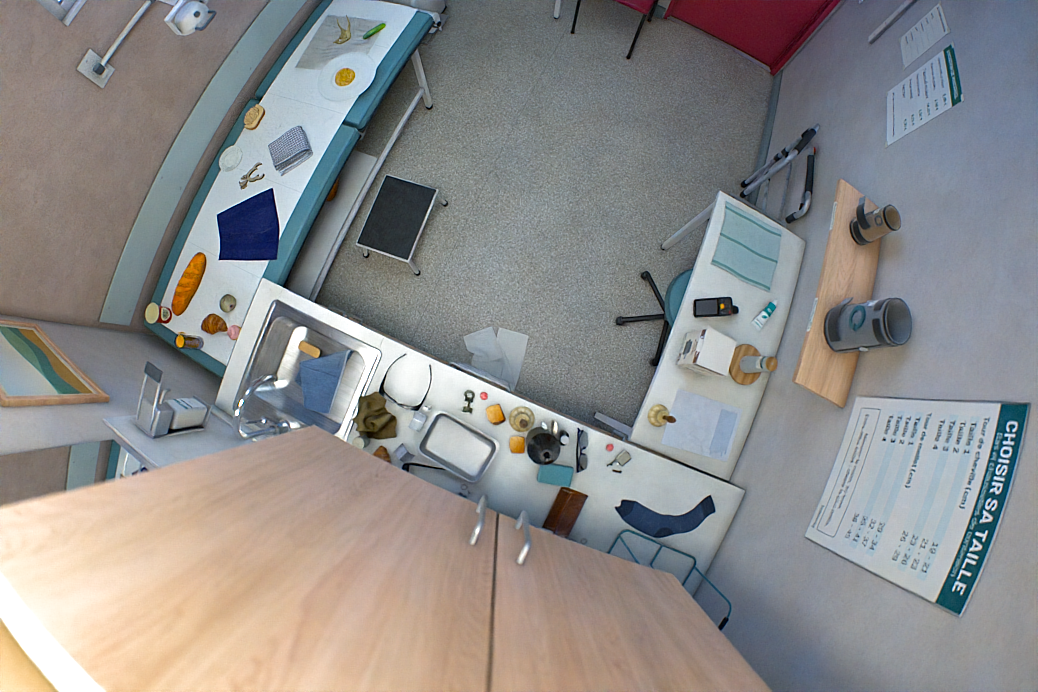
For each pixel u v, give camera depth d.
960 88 0.733
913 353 0.844
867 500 0.819
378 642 0.320
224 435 1.240
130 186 1.305
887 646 0.532
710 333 1.385
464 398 1.419
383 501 0.650
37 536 0.178
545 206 2.392
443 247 2.372
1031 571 0.287
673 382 1.565
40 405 0.686
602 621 0.521
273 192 1.673
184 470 0.418
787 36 2.139
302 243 1.708
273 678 0.220
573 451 1.407
